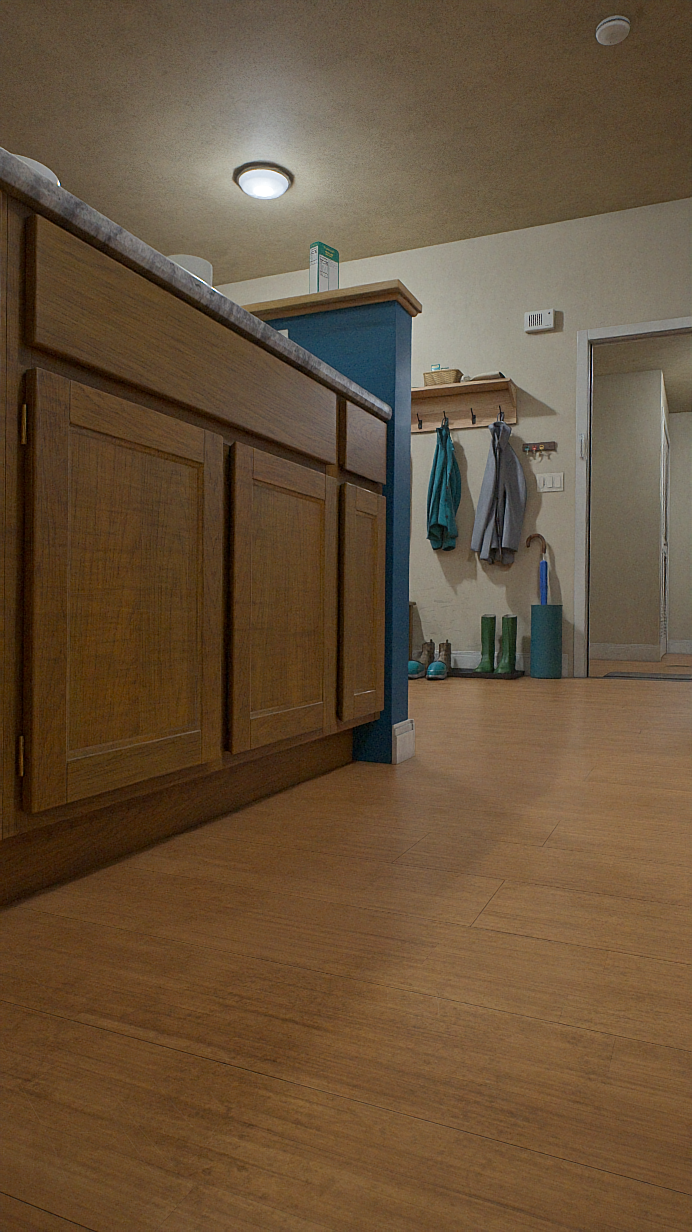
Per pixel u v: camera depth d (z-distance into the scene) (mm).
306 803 1618
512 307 5060
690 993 821
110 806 1234
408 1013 775
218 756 1331
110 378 1111
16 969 861
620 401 6710
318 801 1636
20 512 967
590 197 4648
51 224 982
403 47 3428
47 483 979
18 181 932
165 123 3980
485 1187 541
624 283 4785
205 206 4794
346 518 1797
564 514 4929
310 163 4323
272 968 869
